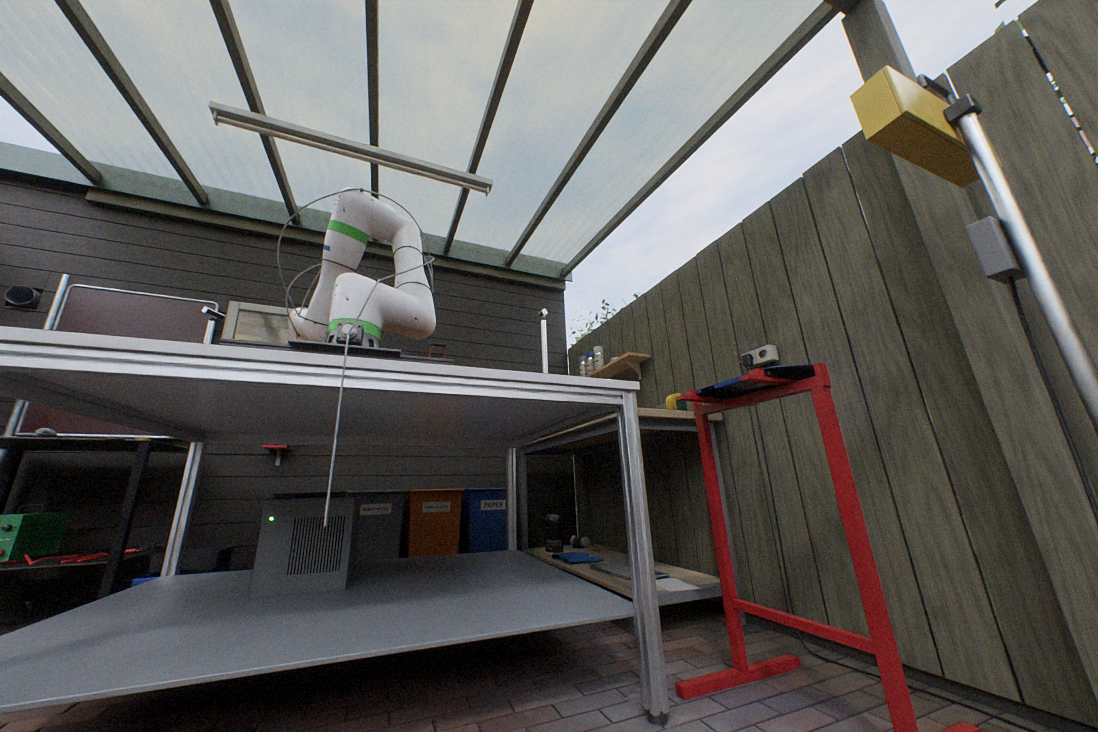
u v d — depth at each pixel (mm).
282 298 2671
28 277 2198
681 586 1548
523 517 2644
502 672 1195
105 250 2369
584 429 1947
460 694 1074
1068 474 832
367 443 1999
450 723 941
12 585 1858
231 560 2184
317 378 871
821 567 1358
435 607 1093
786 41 1598
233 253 2634
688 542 1938
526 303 3411
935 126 777
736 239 1813
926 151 832
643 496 1073
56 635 932
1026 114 993
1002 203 734
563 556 2176
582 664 1239
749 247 1744
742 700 1014
